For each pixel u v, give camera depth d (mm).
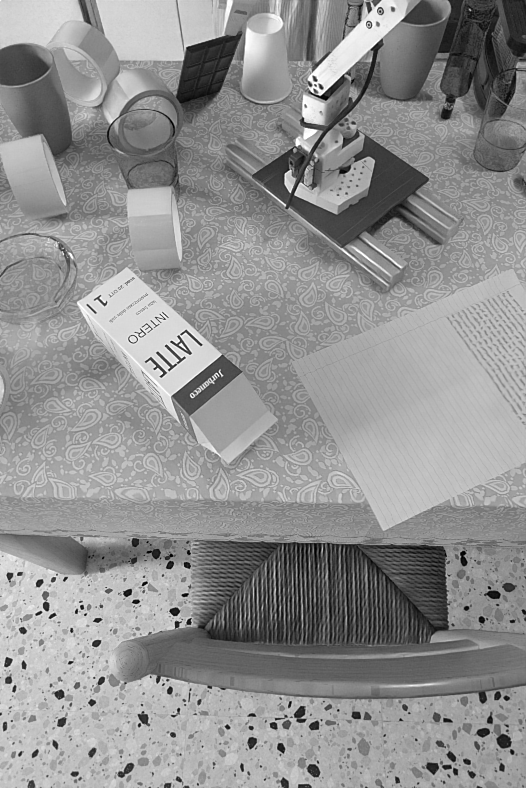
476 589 1262
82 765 1125
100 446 596
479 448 590
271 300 676
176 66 866
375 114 816
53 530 706
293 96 835
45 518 649
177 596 1263
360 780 1109
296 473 579
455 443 592
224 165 775
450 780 1107
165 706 1168
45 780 1115
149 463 586
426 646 645
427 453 588
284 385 626
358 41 532
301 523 641
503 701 1165
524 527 632
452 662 505
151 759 1128
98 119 819
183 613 1247
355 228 676
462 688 447
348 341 649
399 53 757
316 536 701
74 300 679
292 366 636
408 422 603
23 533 731
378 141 792
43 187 668
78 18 1816
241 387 554
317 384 625
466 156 777
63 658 1210
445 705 1163
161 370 555
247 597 831
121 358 606
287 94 831
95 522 662
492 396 616
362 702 1167
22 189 664
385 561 848
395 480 574
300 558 850
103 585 1275
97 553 1306
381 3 493
